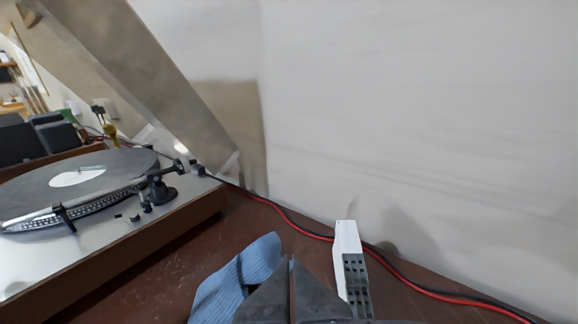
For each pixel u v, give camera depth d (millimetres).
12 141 615
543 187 237
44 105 1617
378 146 331
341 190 406
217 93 524
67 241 339
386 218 370
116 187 374
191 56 532
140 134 978
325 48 325
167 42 573
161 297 326
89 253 313
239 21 403
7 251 330
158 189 408
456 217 302
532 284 277
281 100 413
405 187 330
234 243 407
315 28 323
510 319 265
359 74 309
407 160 313
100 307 320
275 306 115
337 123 359
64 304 301
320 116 374
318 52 333
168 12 522
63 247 328
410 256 369
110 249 327
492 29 216
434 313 277
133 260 356
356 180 378
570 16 186
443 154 283
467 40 230
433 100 268
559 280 258
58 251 322
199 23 471
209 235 431
